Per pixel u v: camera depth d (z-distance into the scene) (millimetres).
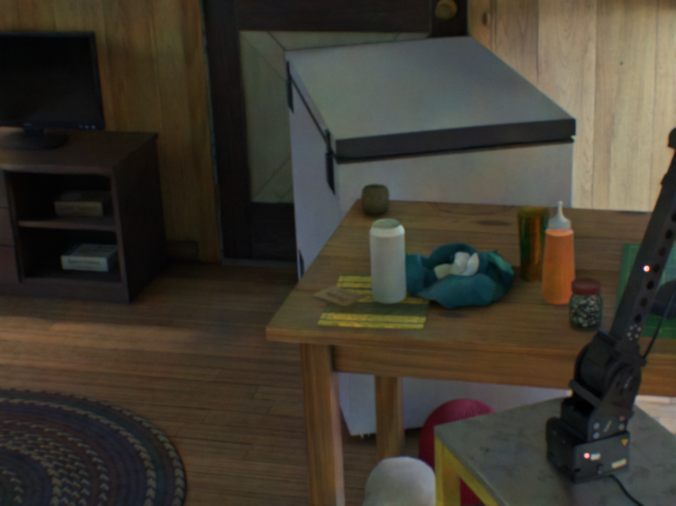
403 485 2990
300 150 3966
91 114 4420
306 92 3654
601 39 4144
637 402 3655
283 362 3985
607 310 2462
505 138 3245
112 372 3970
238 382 3872
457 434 2134
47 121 4472
